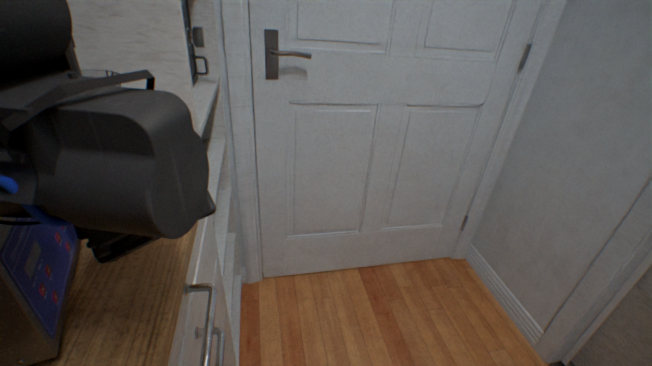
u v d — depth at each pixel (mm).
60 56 165
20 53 137
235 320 1211
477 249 1658
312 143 1187
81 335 295
